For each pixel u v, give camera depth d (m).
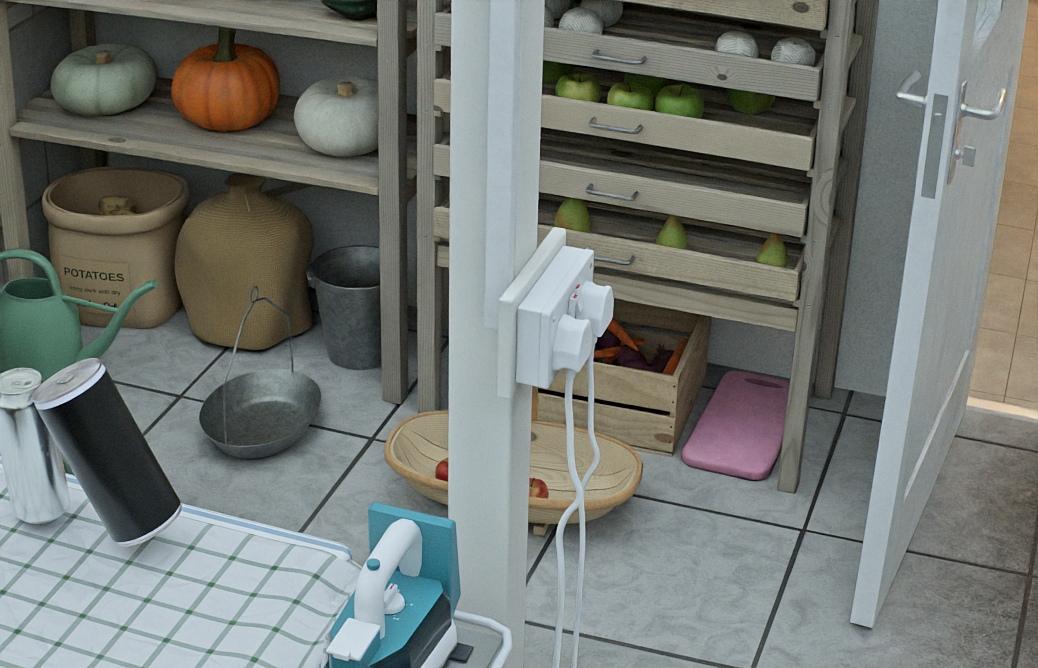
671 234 3.398
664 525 3.446
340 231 4.154
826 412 3.820
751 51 3.162
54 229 3.964
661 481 3.576
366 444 3.671
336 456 3.627
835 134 3.154
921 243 2.774
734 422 3.723
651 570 3.318
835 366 3.841
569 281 1.750
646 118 3.242
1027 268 4.450
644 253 3.377
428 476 3.341
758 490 3.555
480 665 1.756
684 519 3.465
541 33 1.665
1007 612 3.211
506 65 1.609
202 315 3.960
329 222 4.153
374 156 3.706
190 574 1.835
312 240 3.968
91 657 1.710
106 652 1.718
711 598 3.247
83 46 4.071
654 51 3.174
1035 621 3.193
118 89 3.805
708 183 3.416
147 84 3.865
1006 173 4.972
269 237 3.856
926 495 3.471
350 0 3.441
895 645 3.131
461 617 1.823
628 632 3.156
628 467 3.418
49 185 4.008
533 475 3.518
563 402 3.667
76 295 4.006
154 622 1.763
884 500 3.020
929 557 3.366
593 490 3.462
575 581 3.283
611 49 3.200
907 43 3.486
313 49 3.947
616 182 3.325
